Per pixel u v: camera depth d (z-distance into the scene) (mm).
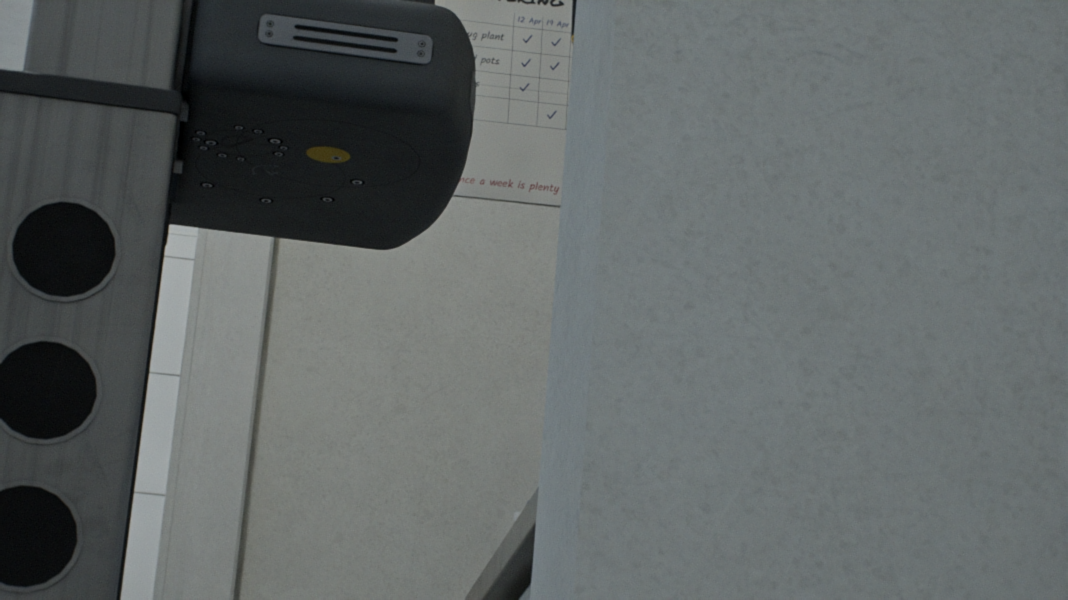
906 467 1021
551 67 3257
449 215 3181
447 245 3169
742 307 1031
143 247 1627
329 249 3146
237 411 3051
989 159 1066
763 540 1004
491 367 3131
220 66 1700
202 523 3007
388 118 1736
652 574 994
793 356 1028
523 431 3113
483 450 3099
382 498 3064
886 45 1075
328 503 3053
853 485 1016
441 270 3158
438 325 3137
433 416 3102
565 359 1087
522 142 3222
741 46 1065
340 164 1824
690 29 1064
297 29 1713
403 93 1715
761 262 1038
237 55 1702
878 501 1015
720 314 1029
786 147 1055
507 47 3257
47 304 1607
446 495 3076
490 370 3130
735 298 1032
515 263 3175
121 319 1612
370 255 3151
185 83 1736
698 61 1060
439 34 1731
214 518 3010
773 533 1005
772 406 1021
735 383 1021
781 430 1018
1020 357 1042
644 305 1026
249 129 1774
